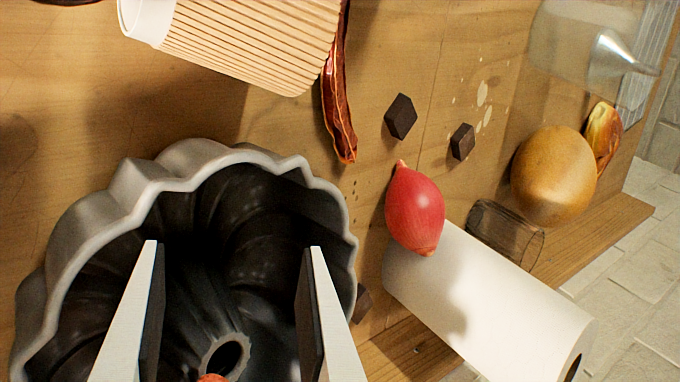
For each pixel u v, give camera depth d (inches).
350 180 20.12
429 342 26.15
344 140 18.16
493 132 27.43
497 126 27.52
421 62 20.74
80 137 12.19
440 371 24.55
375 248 23.11
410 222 20.24
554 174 27.60
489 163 28.39
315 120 17.59
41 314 10.11
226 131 15.12
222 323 13.00
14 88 10.86
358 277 22.94
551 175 27.64
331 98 17.02
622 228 43.86
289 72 11.73
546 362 18.25
